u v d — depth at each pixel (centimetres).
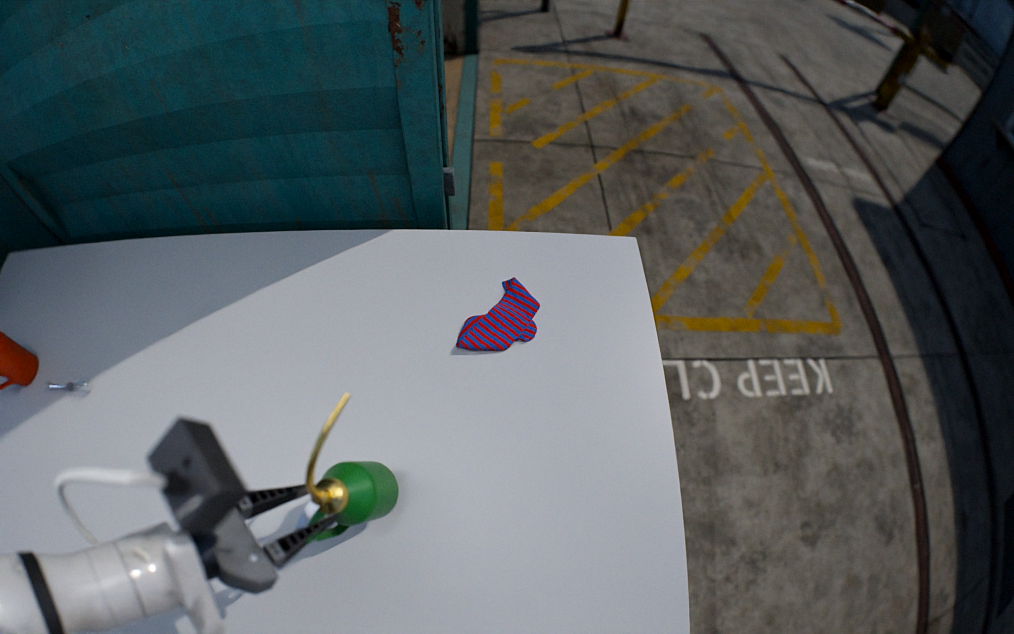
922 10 210.0
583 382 65.0
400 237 78.2
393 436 60.1
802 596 112.0
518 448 59.8
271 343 66.8
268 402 61.8
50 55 40.6
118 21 40.8
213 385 62.6
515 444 60.1
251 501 36.9
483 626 47.5
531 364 66.3
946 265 197.9
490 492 56.6
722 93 266.5
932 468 131.3
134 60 46.4
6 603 10.9
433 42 52.1
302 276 73.5
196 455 22.0
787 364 159.1
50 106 48.3
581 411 62.7
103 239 86.1
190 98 55.0
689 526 128.2
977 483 122.8
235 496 22.6
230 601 46.5
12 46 34.6
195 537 27.8
